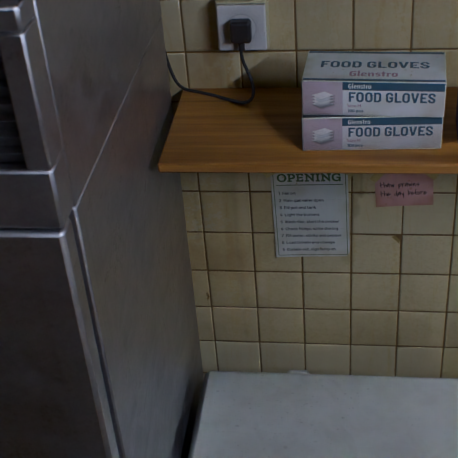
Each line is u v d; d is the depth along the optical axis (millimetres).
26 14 959
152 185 1561
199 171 1499
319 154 1491
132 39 1410
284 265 1934
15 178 1056
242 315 2027
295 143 1525
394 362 2058
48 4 1026
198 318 2046
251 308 2013
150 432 1570
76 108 1133
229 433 1841
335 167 1466
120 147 1346
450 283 1914
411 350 2030
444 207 1807
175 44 1669
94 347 1232
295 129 1562
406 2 1576
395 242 1868
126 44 1374
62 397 1259
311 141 1492
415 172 1455
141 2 1465
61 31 1072
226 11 1585
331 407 1880
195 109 1644
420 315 1971
